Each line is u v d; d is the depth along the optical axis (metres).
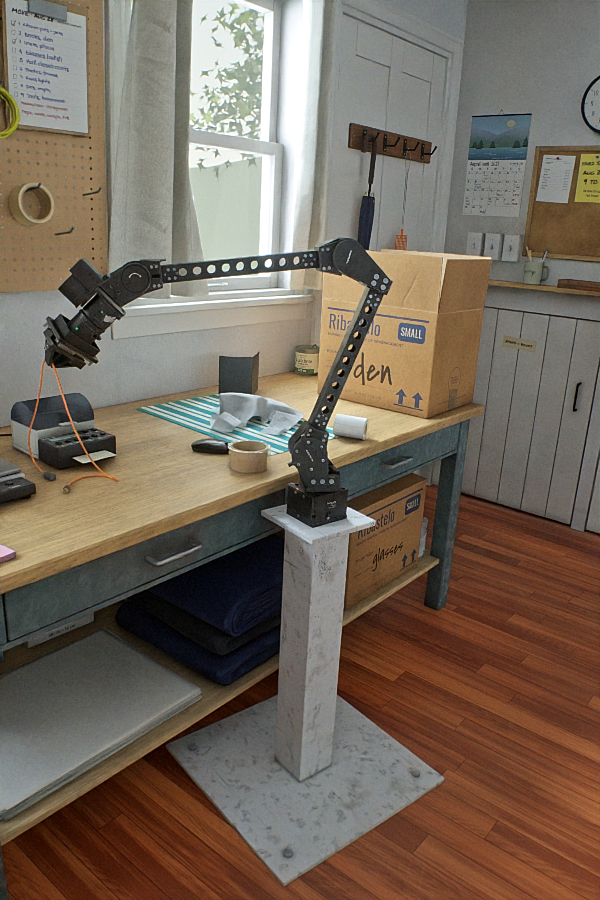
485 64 3.010
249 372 2.202
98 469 1.377
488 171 3.102
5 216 1.650
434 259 1.933
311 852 1.453
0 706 1.524
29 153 1.657
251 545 1.862
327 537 1.412
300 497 1.454
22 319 1.778
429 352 2.008
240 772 1.664
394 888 1.391
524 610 2.481
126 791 1.603
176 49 1.815
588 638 2.320
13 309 1.753
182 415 1.963
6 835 1.232
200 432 1.818
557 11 2.773
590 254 2.893
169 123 1.804
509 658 2.193
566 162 2.874
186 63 1.808
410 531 2.245
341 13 2.410
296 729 1.615
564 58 2.798
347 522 1.477
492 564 2.819
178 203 1.938
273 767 1.686
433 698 1.988
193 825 1.520
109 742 1.439
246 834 1.490
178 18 1.788
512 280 3.145
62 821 1.508
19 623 1.133
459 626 2.362
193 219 1.953
